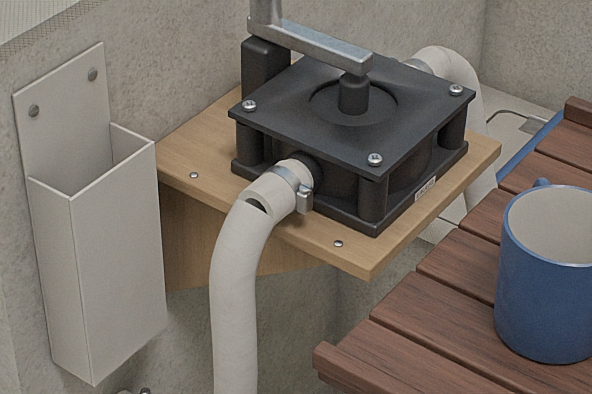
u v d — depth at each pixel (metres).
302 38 0.956
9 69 0.850
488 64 1.520
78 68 0.904
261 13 0.964
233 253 0.888
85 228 0.907
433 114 0.953
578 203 0.840
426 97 0.972
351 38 1.234
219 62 1.057
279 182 0.905
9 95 0.860
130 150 0.957
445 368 0.830
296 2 1.123
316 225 0.939
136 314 1.007
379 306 0.877
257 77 0.994
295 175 0.914
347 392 0.828
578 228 0.851
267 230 0.895
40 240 0.933
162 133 1.027
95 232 0.919
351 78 0.953
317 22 1.167
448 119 0.954
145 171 0.942
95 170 0.966
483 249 0.927
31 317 0.974
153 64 0.982
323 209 0.944
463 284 0.896
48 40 0.871
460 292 0.898
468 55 1.490
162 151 1.013
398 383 0.794
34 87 0.872
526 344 0.827
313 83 0.986
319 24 1.172
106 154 0.970
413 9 1.323
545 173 1.003
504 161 1.413
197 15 1.006
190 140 1.026
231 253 0.888
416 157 0.948
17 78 0.860
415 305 0.878
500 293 0.831
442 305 0.878
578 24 1.414
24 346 0.981
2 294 0.937
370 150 0.915
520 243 0.788
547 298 0.794
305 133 0.931
